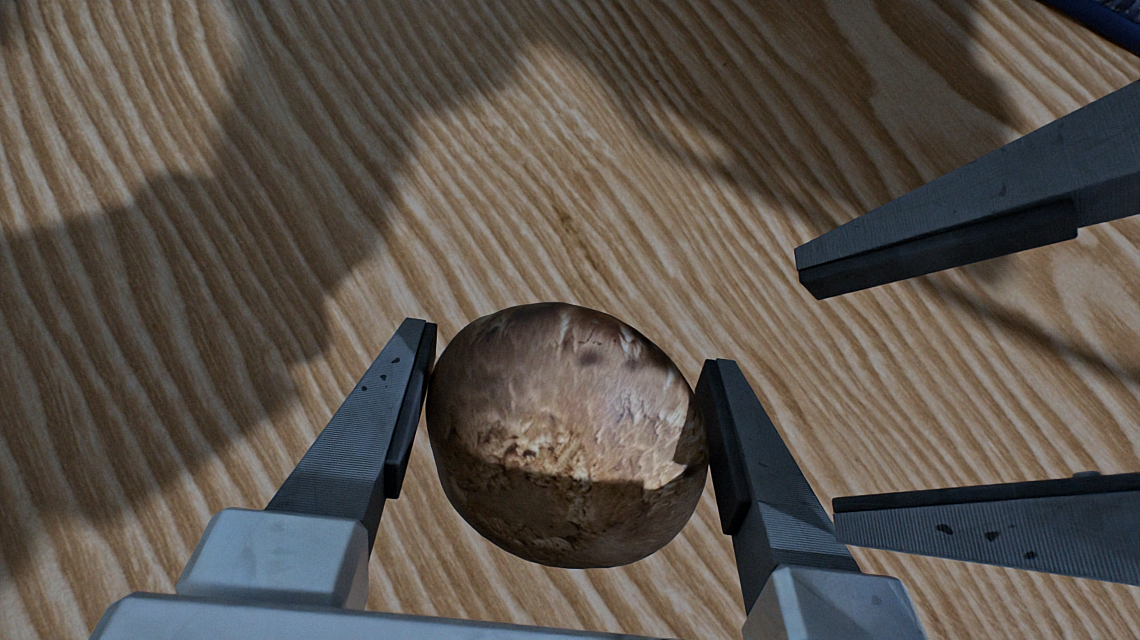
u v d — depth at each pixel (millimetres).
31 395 203
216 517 80
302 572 75
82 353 209
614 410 98
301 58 258
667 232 247
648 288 237
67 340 210
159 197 231
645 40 279
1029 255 259
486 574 197
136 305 216
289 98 251
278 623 61
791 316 239
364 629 62
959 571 212
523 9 278
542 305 103
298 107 250
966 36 299
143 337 213
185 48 254
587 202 248
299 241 230
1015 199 84
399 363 109
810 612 82
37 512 192
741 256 246
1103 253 263
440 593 194
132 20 256
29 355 207
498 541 112
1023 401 236
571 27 278
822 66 284
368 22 268
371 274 228
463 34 270
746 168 261
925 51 293
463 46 268
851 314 242
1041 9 310
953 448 227
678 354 229
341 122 249
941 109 282
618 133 261
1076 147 82
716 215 251
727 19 288
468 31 271
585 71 270
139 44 252
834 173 264
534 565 200
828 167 265
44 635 181
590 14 281
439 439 107
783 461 105
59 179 229
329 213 235
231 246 227
